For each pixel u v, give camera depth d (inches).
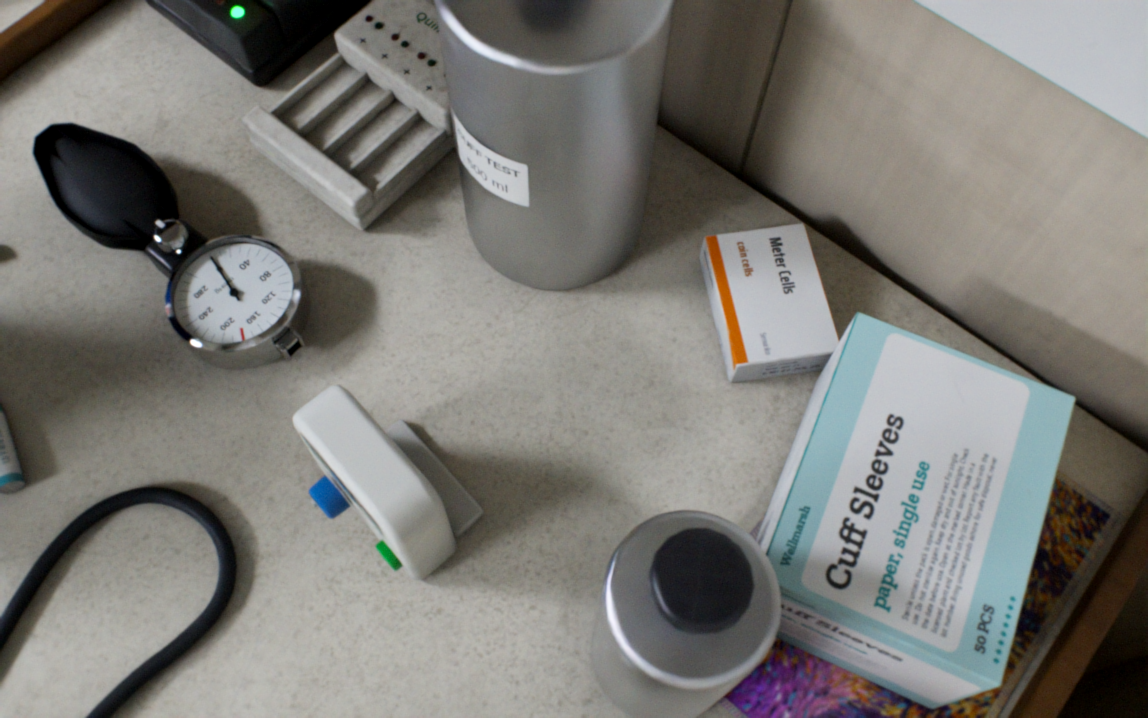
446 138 20.51
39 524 17.50
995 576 14.55
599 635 14.14
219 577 16.92
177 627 16.81
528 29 14.16
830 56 17.13
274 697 16.37
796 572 14.52
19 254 19.73
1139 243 15.59
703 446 18.30
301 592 17.08
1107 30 13.24
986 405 15.67
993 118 15.76
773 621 12.68
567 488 17.92
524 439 18.29
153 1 21.86
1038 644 16.88
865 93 17.20
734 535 13.11
